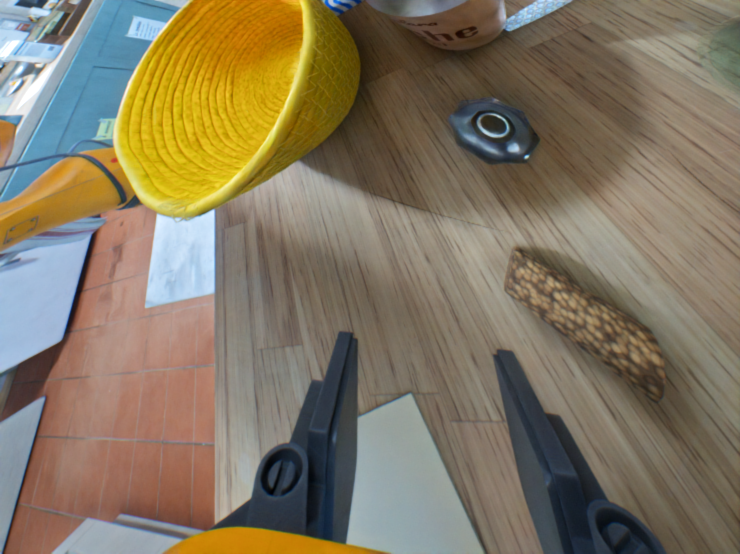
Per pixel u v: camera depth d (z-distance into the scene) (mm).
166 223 482
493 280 119
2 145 304
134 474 912
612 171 116
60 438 1135
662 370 79
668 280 96
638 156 114
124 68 1180
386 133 179
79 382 1226
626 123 121
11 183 722
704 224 98
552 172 126
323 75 125
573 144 127
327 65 128
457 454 102
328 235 166
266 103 247
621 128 121
